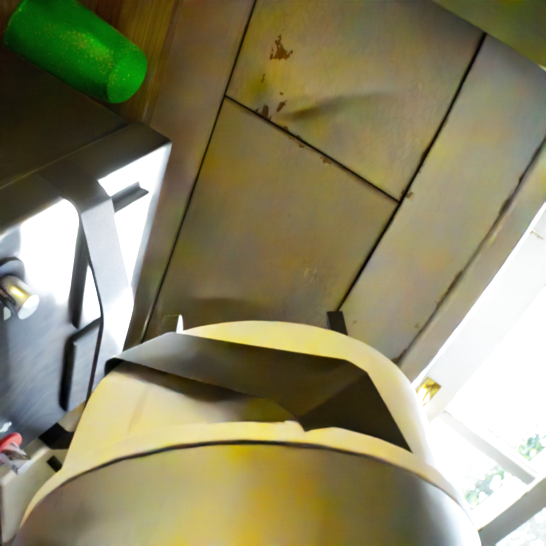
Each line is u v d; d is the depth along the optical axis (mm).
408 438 96
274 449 70
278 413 95
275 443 72
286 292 677
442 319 508
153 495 66
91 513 68
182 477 68
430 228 527
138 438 78
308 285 653
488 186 474
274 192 634
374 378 108
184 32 621
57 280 368
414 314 572
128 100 563
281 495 63
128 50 453
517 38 332
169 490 66
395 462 71
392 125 520
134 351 119
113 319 345
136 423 101
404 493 66
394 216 548
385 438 75
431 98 485
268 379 84
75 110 390
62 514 72
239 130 630
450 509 69
